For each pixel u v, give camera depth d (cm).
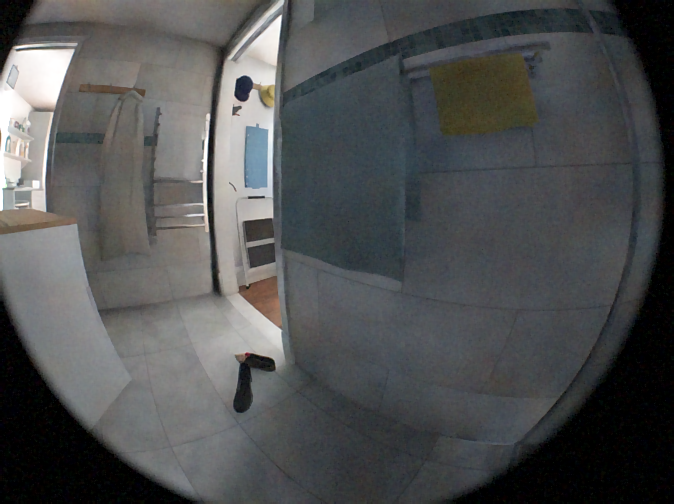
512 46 17.7
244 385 54.4
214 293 140.4
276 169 78.7
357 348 52.4
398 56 31.5
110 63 77.2
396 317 44.7
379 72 33.3
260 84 184.9
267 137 189.3
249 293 149.0
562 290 17.4
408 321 42.2
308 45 69.1
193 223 137.2
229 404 43.3
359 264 37.0
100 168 75.1
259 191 184.6
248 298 140.4
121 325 64.6
